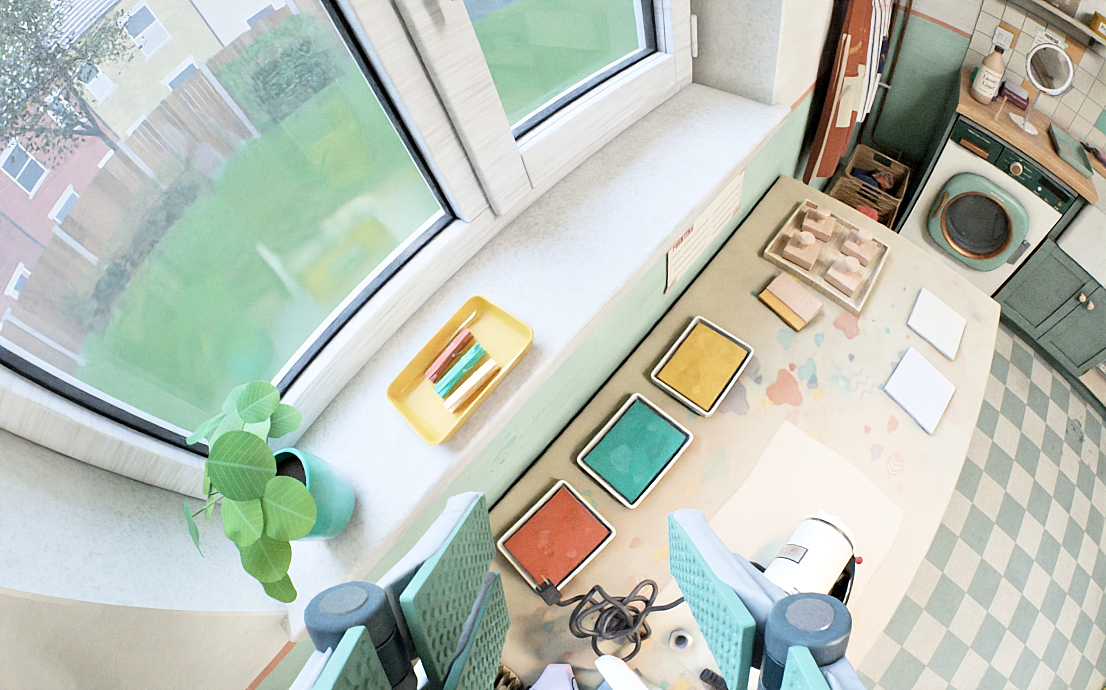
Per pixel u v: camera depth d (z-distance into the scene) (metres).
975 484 1.024
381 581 0.090
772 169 0.740
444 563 0.091
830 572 0.375
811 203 0.713
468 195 0.462
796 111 0.661
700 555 0.104
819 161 0.808
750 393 0.600
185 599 0.251
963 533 0.971
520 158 0.458
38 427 0.176
